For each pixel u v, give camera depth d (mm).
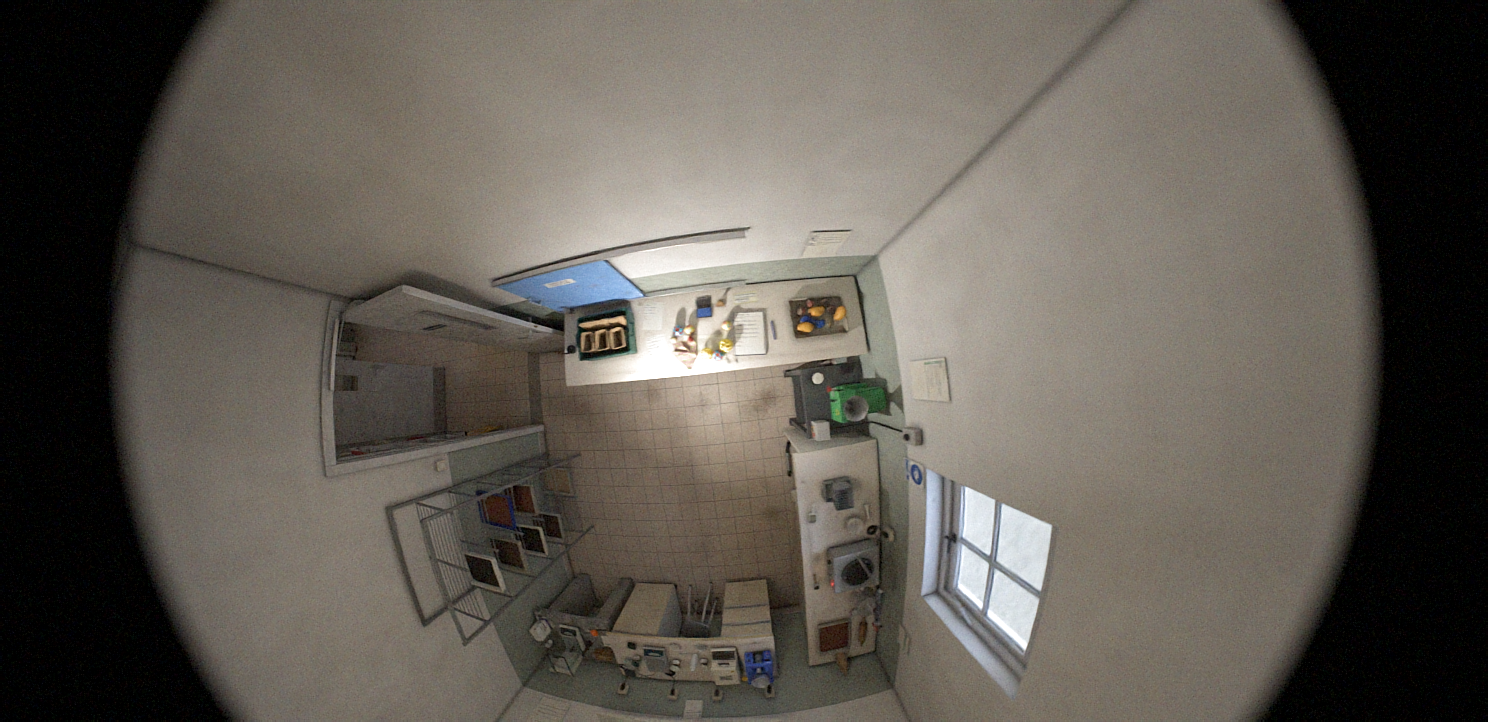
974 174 703
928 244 1064
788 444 2585
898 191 911
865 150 701
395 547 755
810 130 627
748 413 2653
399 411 1898
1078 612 303
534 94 374
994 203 657
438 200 529
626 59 367
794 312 1857
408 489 975
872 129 612
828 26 334
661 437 2616
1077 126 311
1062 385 503
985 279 774
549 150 539
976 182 706
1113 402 350
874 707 1019
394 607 584
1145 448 259
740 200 945
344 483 590
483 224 722
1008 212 612
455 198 555
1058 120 351
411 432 2013
